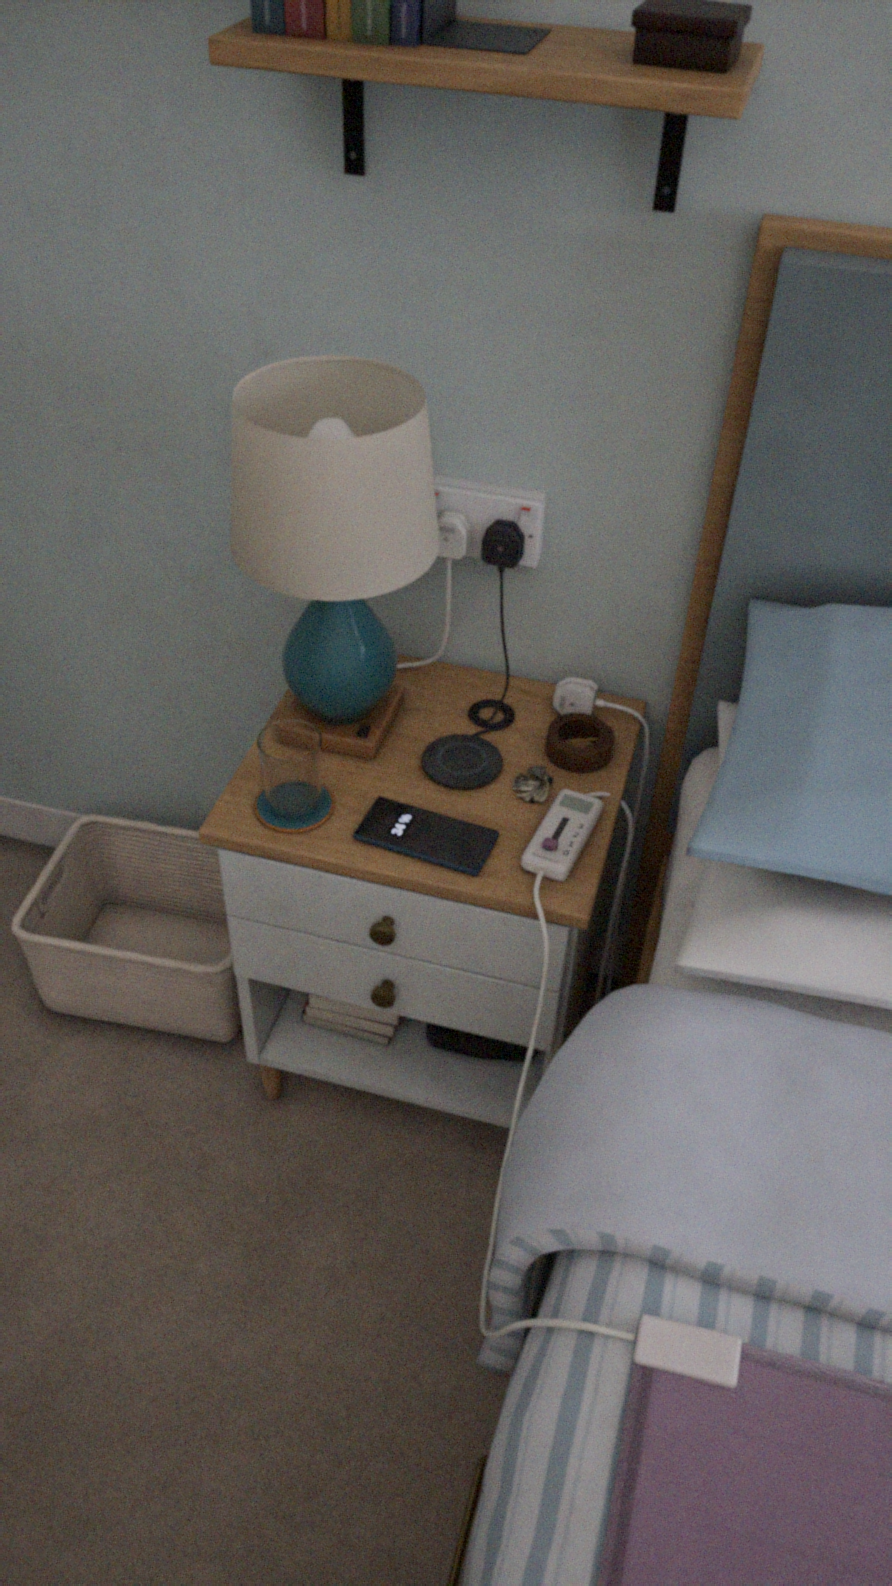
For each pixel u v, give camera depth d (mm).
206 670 1805
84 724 1950
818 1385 906
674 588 1508
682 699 1561
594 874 1372
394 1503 1408
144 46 1270
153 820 2054
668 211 1221
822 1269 944
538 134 1222
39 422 1604
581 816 1405
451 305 1357
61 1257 1613
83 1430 1457
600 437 1409
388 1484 1423
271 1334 1546
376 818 1413
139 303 1457
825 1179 1002
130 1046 1860
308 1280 1599
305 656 1436
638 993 1162
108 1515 1391
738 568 1382
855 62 1113
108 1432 1456
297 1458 1441
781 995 1227
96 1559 1358
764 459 1293
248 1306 1572
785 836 1085
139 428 1568
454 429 1451
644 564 1498
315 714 1497
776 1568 818
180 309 1448
